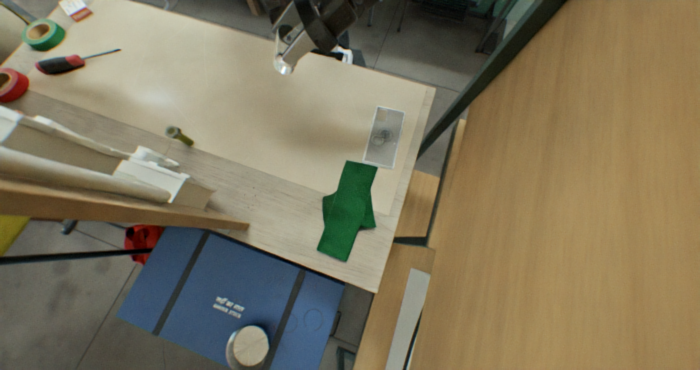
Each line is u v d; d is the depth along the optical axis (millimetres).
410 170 509
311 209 485
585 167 199
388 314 939
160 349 1137
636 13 201
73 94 568
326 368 1112
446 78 1593
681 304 120
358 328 1160
